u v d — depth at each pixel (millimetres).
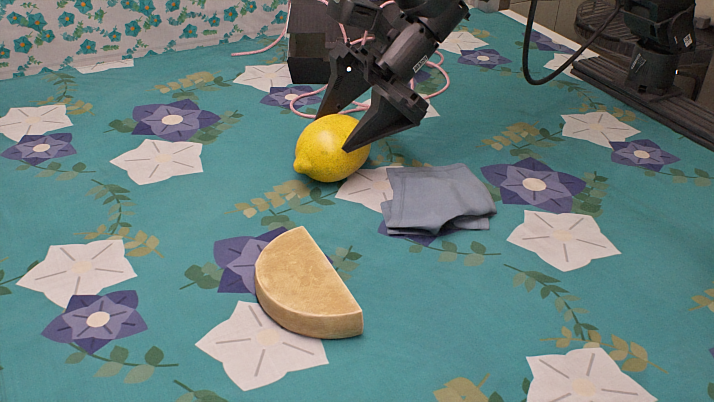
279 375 575
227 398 554
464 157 869
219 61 1088
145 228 733
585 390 570
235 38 1152
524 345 610
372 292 661
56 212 752
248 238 724
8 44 994
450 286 671
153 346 597
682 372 589
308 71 1015
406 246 720
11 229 725
